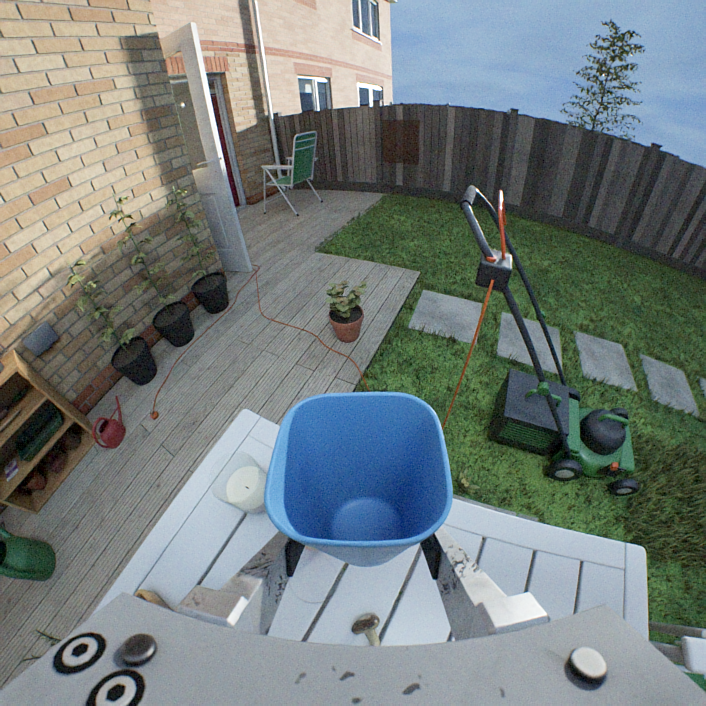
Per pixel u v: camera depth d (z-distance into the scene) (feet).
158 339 5.859
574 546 0.940
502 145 8.740
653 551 2.044
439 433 0.326
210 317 6.343
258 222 10.858
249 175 12.127
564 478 3.109
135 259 4.042
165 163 4.537
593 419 3.016
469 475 3.453
